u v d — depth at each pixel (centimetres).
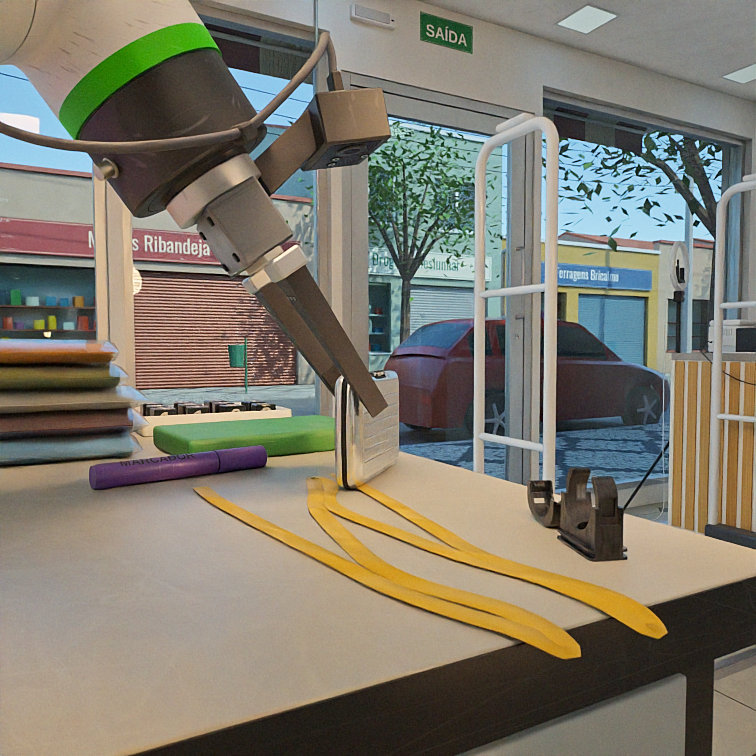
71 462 54.0
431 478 47.1
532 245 338.1
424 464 52.7
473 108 316.1
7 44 31.8
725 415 244.7
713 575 27.0
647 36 331.8
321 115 40.0
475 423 193.4
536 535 32.8
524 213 335.4
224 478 47.2
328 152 42.1
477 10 305.9
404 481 46.1
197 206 38.4
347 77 283.3
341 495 41.7
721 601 26.0
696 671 29.2
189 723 16.4
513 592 25.2
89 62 34.2
